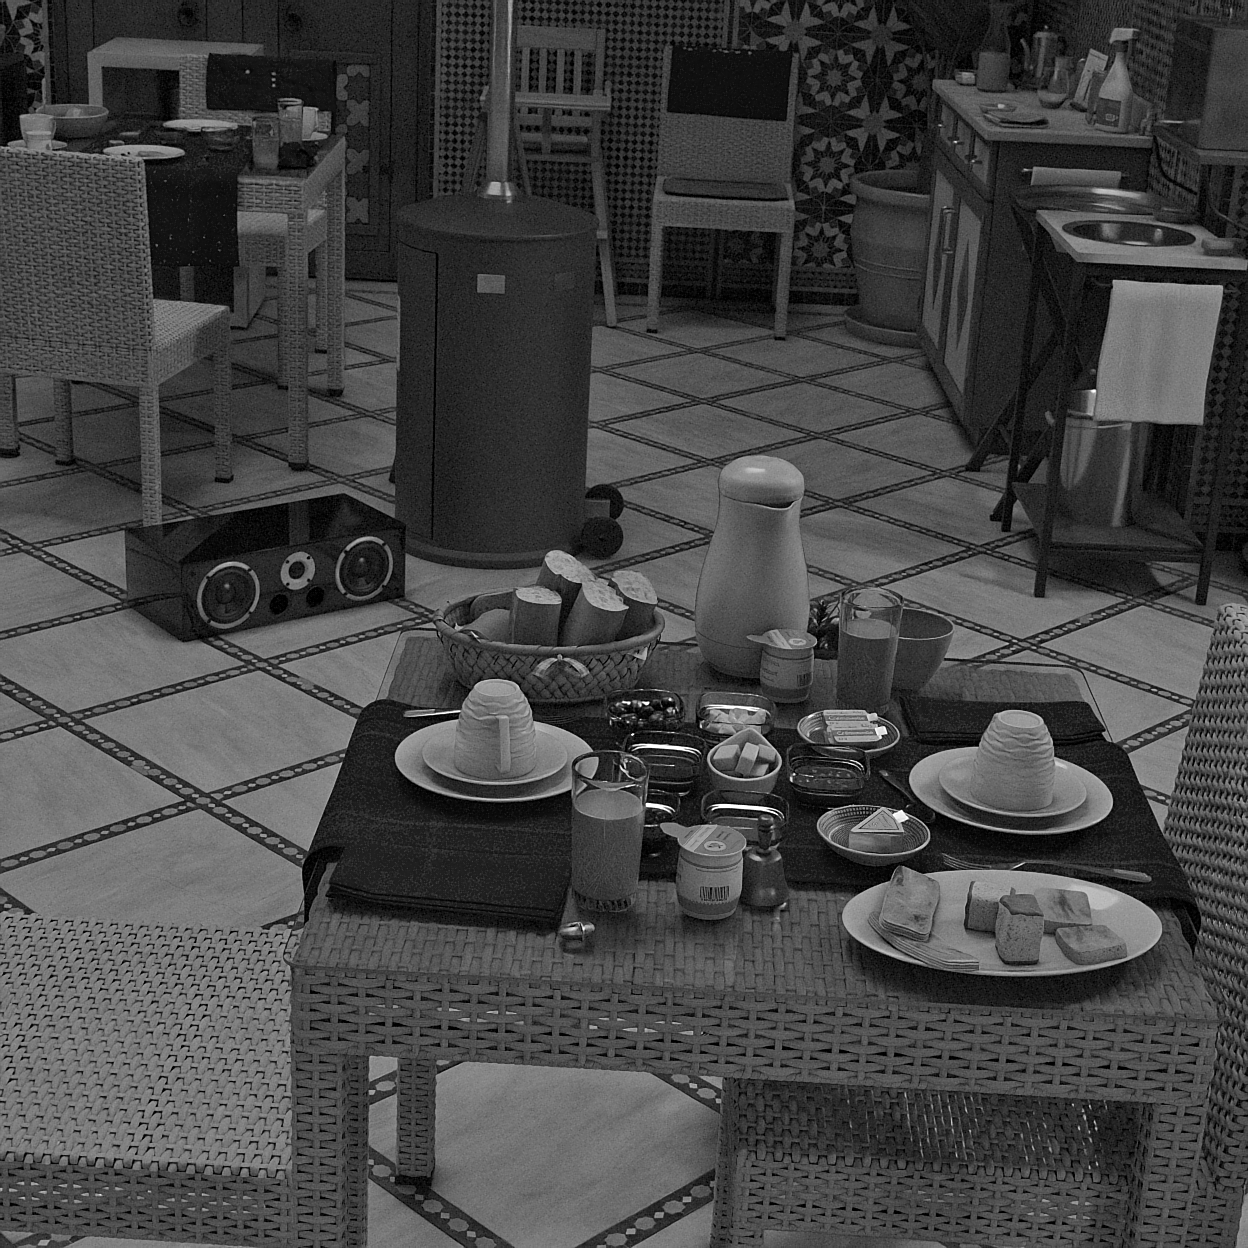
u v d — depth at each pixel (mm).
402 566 4778
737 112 7516
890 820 2077
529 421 4916
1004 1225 2130
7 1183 2063
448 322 4835
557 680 2353
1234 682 2275
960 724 2358
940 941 1882
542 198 4997
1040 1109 2209
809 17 7505
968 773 2211
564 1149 2878
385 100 7616
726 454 5991
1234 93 4689
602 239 7287
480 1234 2700
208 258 5436
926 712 2380
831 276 7823
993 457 6096
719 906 1923
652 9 7497
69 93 7611
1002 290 5938
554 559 2419
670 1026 1842
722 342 7235
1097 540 5006
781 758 2268
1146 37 5915
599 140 7226
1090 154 5808
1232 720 2268
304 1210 1923
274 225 6395
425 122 7633
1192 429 5298
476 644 2342
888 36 7527
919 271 7196
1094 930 1904
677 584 4977
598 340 7173
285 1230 2071
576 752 2218
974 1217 2128
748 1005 1833
